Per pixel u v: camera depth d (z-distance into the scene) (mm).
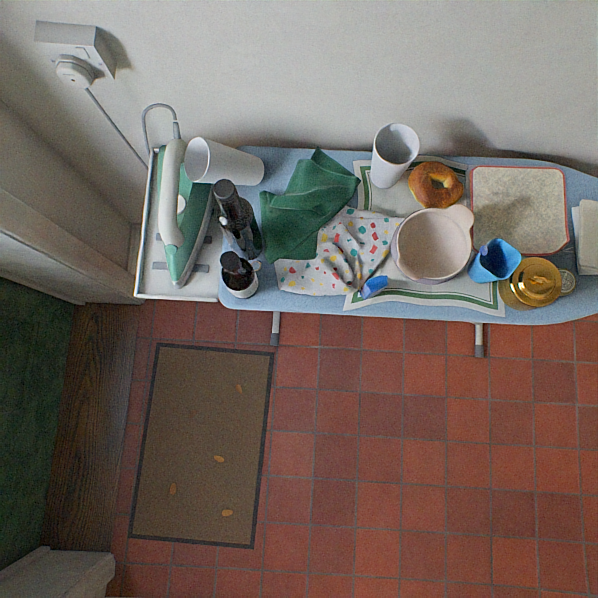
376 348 1864
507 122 990
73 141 1171
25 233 1091
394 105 951
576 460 1797
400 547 1745
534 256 1013
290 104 967
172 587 1721
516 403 1831
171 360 1848
